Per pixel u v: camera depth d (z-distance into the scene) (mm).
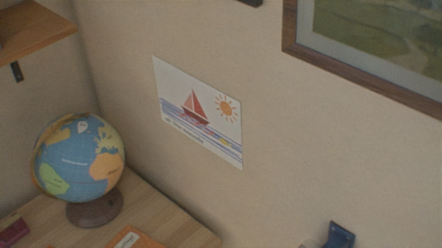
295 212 1150
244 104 1084
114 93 1529
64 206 1549
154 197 1559
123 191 1584
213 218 1470
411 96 748
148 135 1505
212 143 1260
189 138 1334
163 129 1416
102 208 1500
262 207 1243
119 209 1517
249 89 1046
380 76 777
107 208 1502
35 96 1481
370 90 794
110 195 1539
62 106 1568
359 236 1028
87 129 1329
